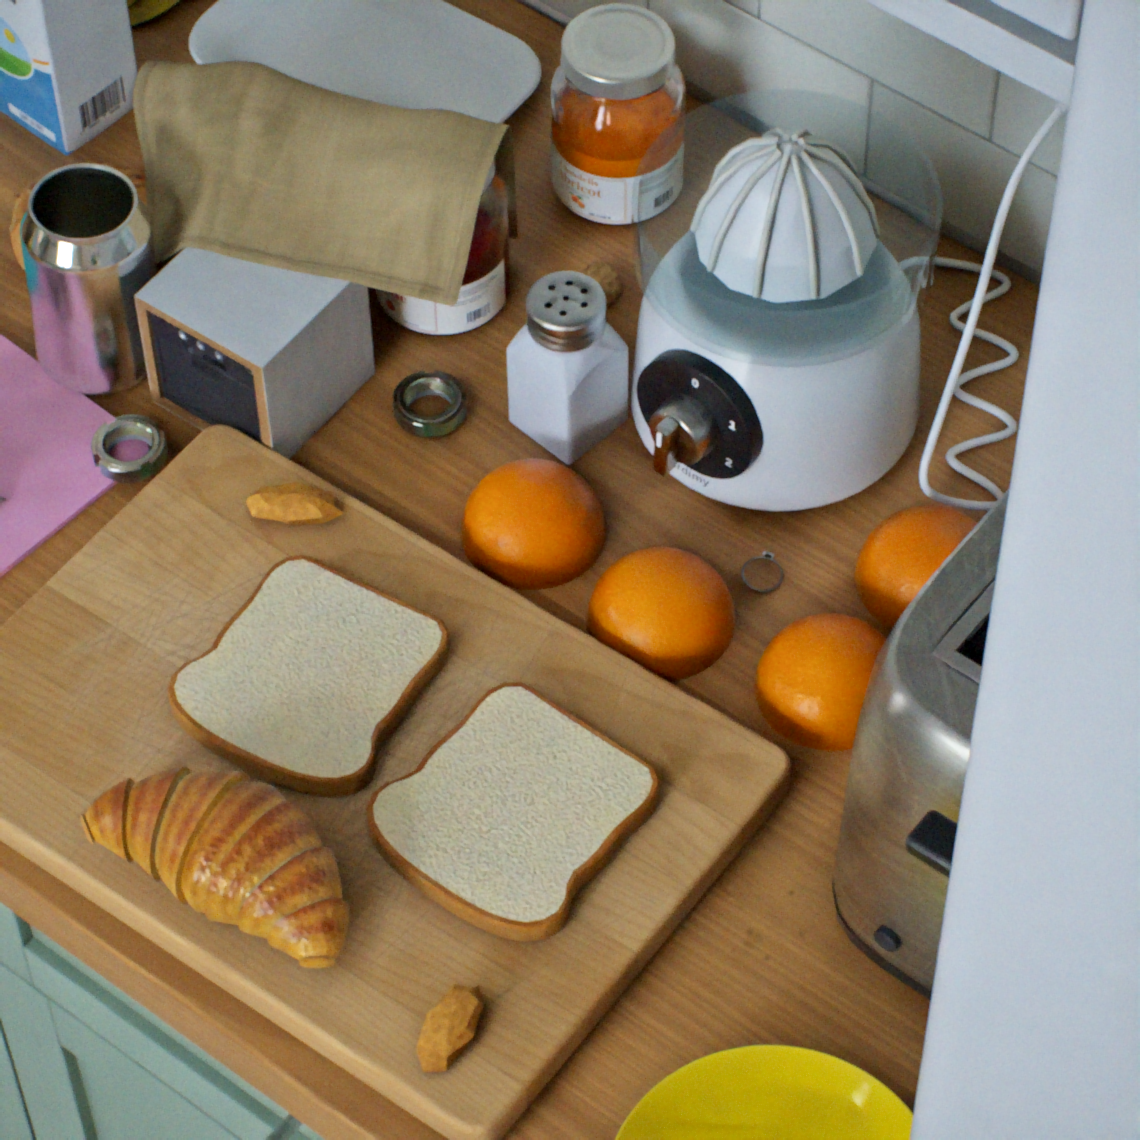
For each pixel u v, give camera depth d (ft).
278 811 4.918
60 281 5.459
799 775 5.229
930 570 5.340
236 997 4.988
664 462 5.365
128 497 5.572
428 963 4.946
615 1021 4.967
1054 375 2.363
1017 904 2.880
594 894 5.016
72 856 5.062
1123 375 2.312
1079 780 2.688
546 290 5.424
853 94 5.859
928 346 5.762
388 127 5.597
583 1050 4.938
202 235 5.551
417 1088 4.821
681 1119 4.832
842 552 5.494
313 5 6.251
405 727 5.201
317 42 6.191
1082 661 2.574
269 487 5.445
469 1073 4.835
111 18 5.917
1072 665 2.586
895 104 5.802
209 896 4.887
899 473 5.593
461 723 5.153
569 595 5.444
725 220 5.196
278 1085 4.956
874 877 4.834
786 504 5.484
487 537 5.429
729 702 5.314
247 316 5.450
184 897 4.954
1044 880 2.825
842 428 5.374
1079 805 2.712
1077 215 2.234
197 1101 5.587
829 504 5.554
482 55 6.164
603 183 5.834
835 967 5.020
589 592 5.447
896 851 4.742
